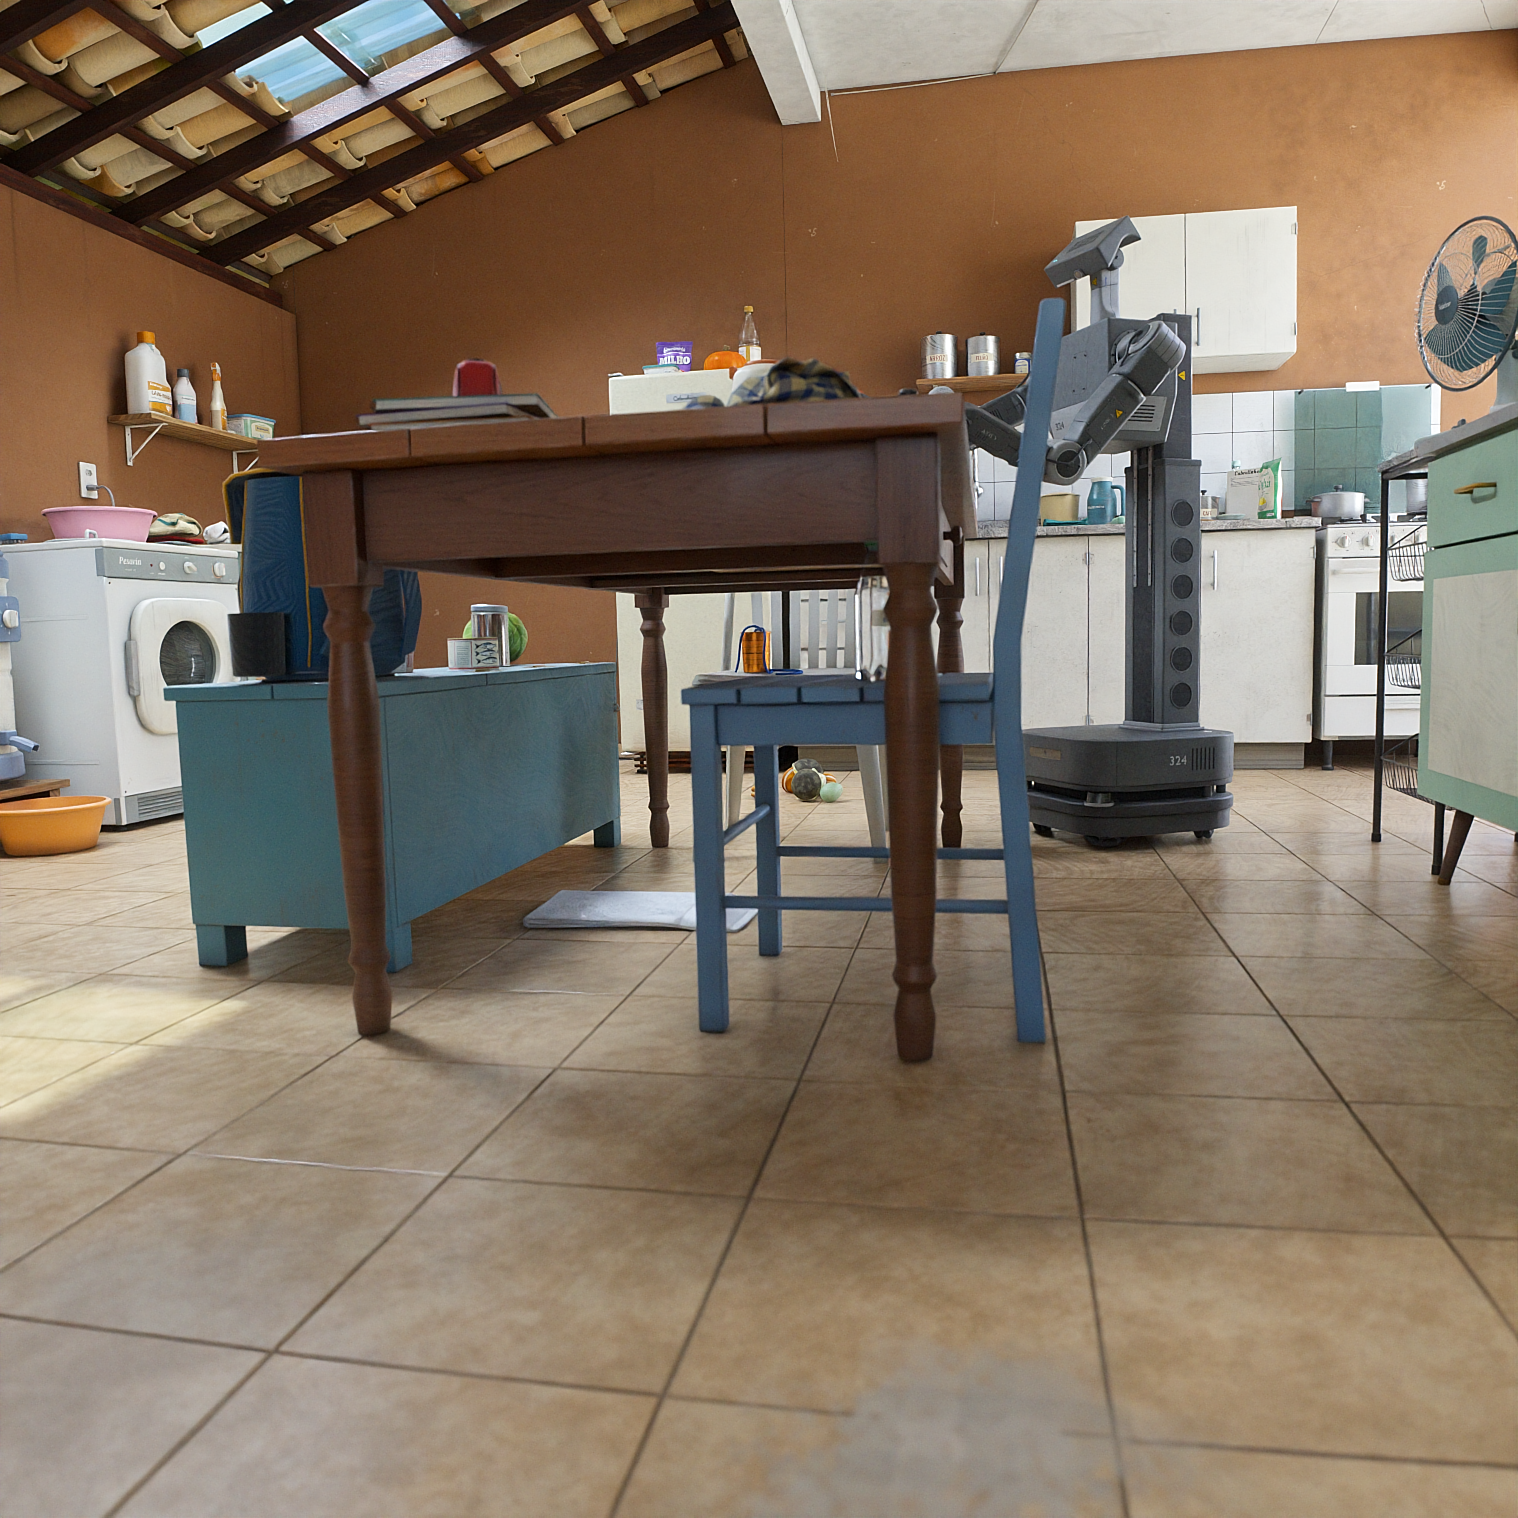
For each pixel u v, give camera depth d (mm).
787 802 3721
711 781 1523
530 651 5266
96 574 3348
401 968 1895
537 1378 826
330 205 4735
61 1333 884
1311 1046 1440
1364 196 4427
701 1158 1179
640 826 3315
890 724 1394
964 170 4696
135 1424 777
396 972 1882
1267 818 3167
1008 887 1470
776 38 4092
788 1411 784
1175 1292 912
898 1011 1436
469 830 2148
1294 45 4414
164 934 2168
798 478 1393
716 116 4857
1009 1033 1525
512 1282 954
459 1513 694
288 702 1856
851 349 4858
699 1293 933
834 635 3055
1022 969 1477
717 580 2388
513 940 2080
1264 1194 1066
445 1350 861
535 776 2463
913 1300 915
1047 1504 688
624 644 4530
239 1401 803
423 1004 1710
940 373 4638
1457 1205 1030
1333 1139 1175
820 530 1395
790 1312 903
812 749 4580
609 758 2944
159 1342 873
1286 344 4260
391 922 1865
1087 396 2782
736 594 4427
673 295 4973
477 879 2181
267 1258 997
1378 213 4424
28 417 3797
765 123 4823
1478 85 4307
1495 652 1962
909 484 1346
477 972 1873
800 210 4835
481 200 5086
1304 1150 1153
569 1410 790
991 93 4643
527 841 2419
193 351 4613
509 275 5098
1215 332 4302
